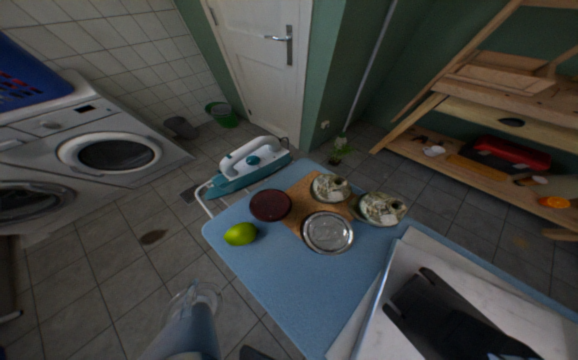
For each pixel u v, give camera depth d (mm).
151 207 1178
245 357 90
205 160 1457
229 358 727
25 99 623
